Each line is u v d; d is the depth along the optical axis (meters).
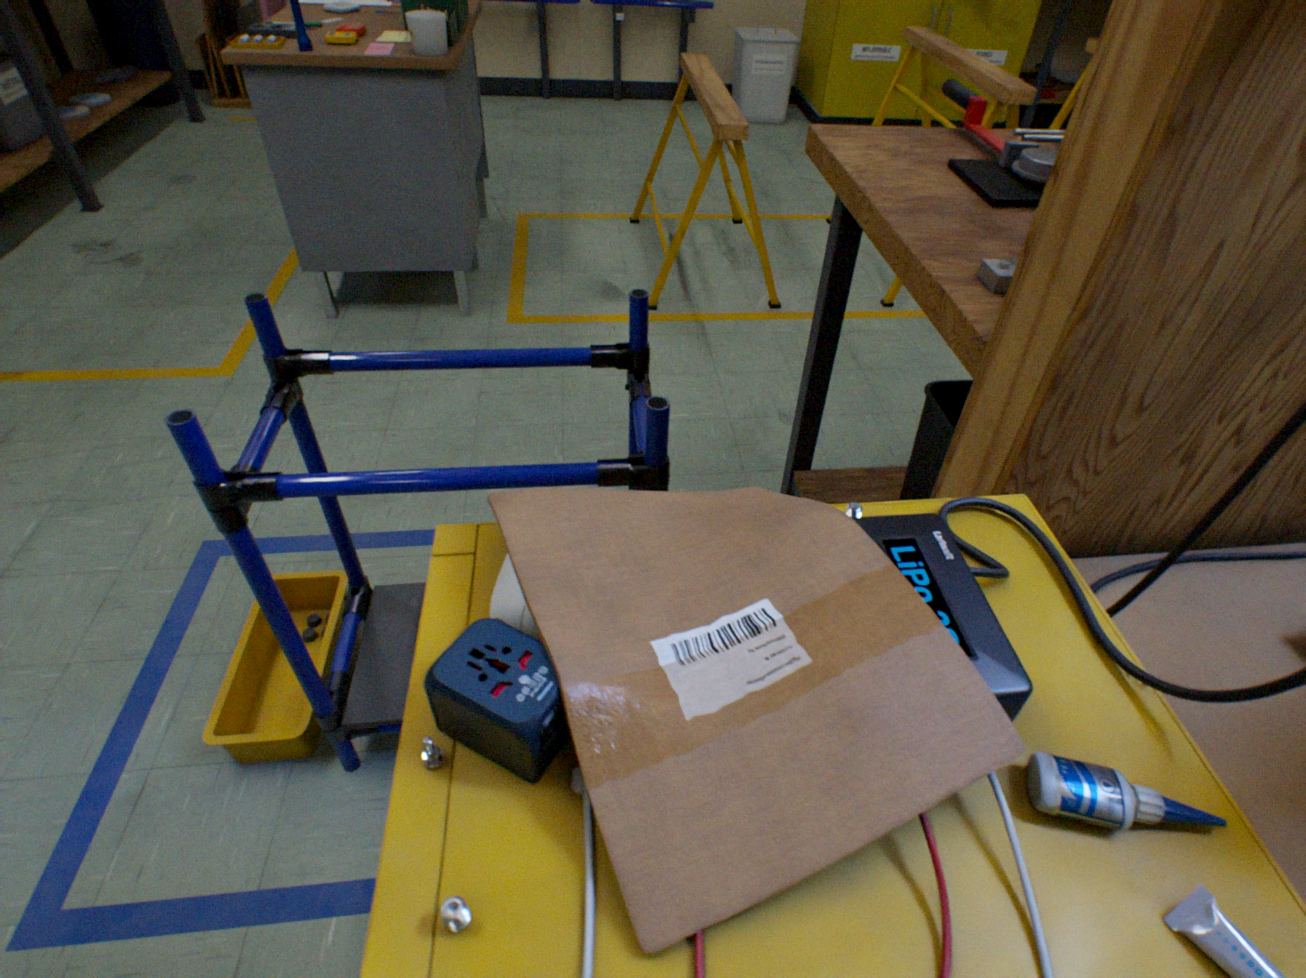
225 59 1.814
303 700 1.334
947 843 0.374
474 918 0.337
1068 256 0.550
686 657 0.404
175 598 1.491
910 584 0.426
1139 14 0.469
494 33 4.094
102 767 1.223
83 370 2.054
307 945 1.049
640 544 0.478
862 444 2.007
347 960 1.038
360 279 2.541
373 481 0.845
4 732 1.257
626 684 0.384
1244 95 0.446
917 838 0.375
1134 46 0.475
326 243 2.163
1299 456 0.677
